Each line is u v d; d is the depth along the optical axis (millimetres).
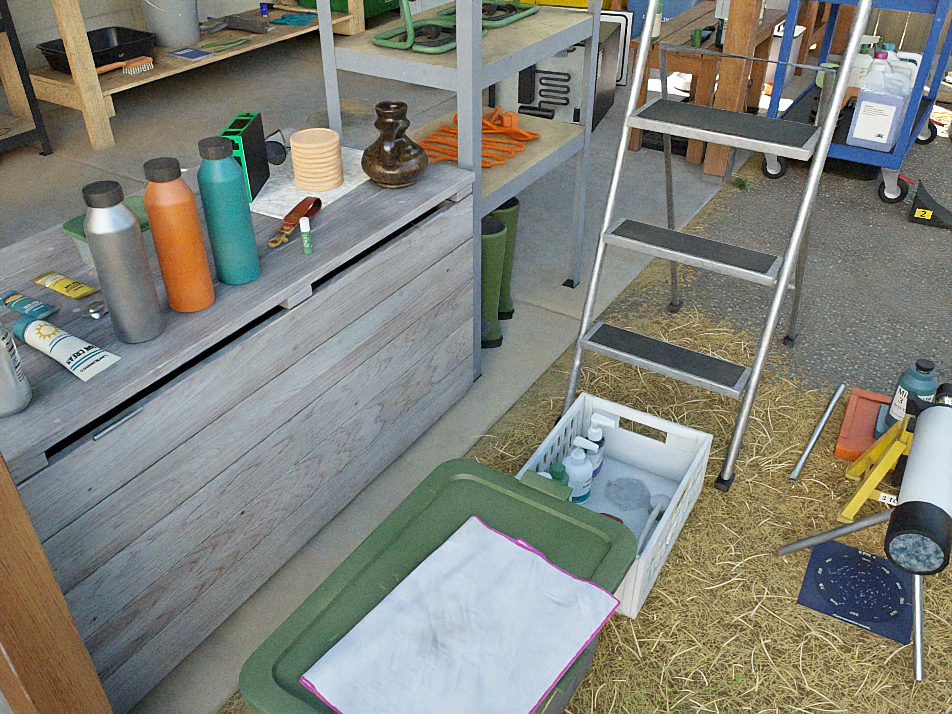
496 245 2111
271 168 1808
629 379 2199
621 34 4099
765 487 1858
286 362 1449
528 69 3654
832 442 1981
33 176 3324
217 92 4212
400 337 1744
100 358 1211
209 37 4214
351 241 1530
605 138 3658
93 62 3400
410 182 1732
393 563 1300
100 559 1222
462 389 2069
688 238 1797
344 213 1634
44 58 3862
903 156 2967
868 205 3085
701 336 2366
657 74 4448
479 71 1744
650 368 1842
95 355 1211
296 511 1615
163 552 1332
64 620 1068
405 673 1132
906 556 1264
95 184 1155
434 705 1099
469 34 1680
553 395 2142
